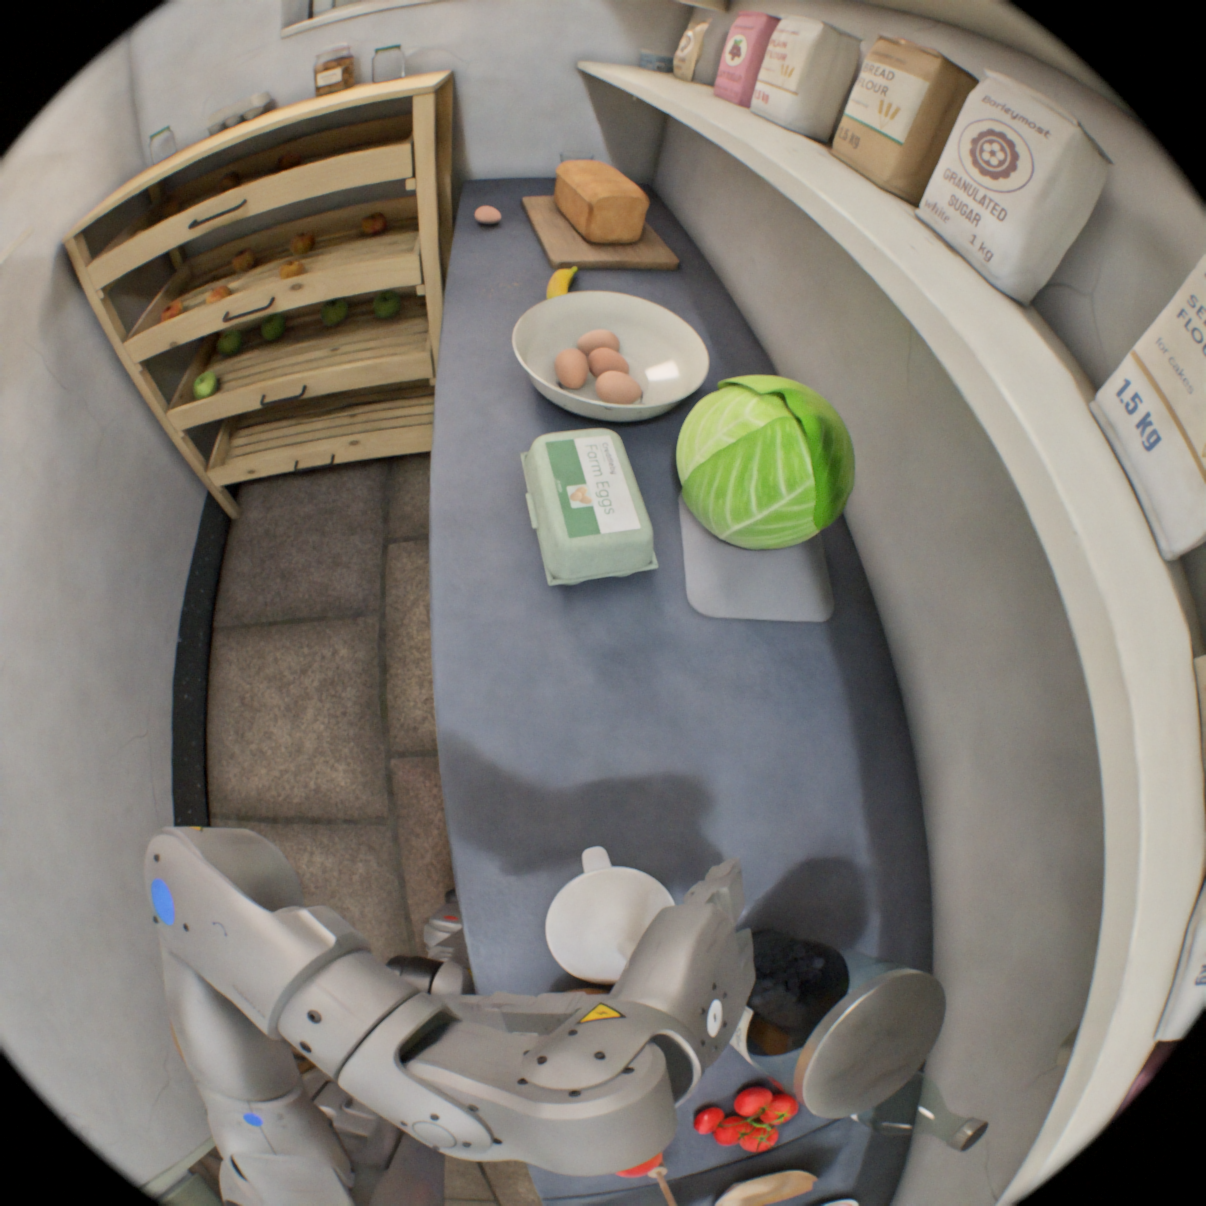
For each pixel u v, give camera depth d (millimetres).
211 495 1264
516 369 603
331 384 1015
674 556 519
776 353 675
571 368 558
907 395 426
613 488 455
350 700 1238
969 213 177
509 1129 85
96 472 675
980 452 344
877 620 521
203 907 116
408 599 1370
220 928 112
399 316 1163
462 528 503
